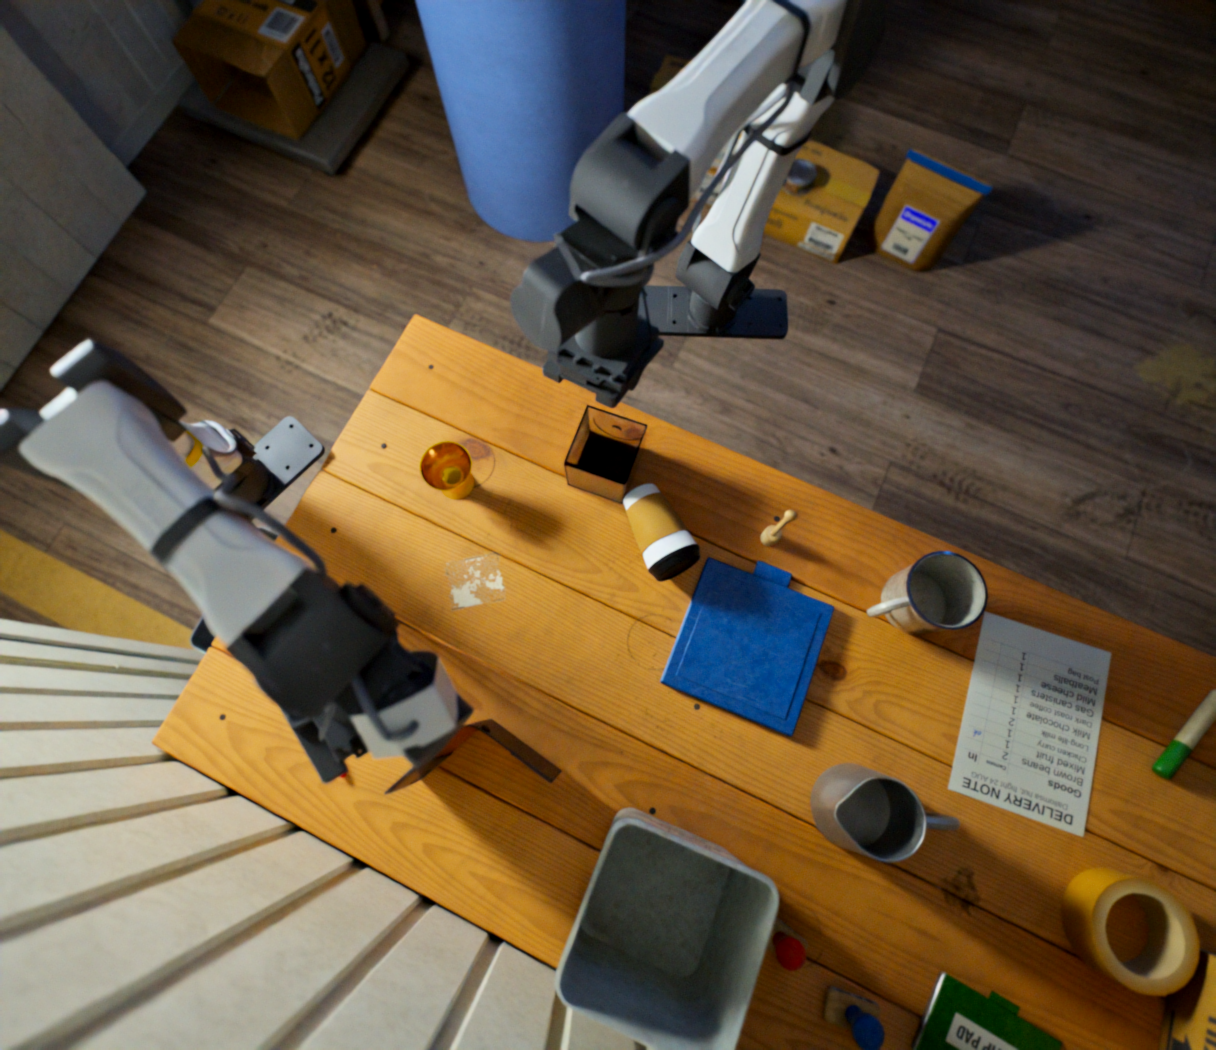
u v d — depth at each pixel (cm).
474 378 92.6
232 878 59.7
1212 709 78.3
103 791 63.9
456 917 75.3
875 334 190.0
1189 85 212.2
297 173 207.1
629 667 81.9
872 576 84.6
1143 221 199.0
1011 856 75.8
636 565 85.3
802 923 74.2
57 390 188.0
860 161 190.8
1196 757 78.5
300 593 42.4
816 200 187.2
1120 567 171.4
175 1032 39.2
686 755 79.1
